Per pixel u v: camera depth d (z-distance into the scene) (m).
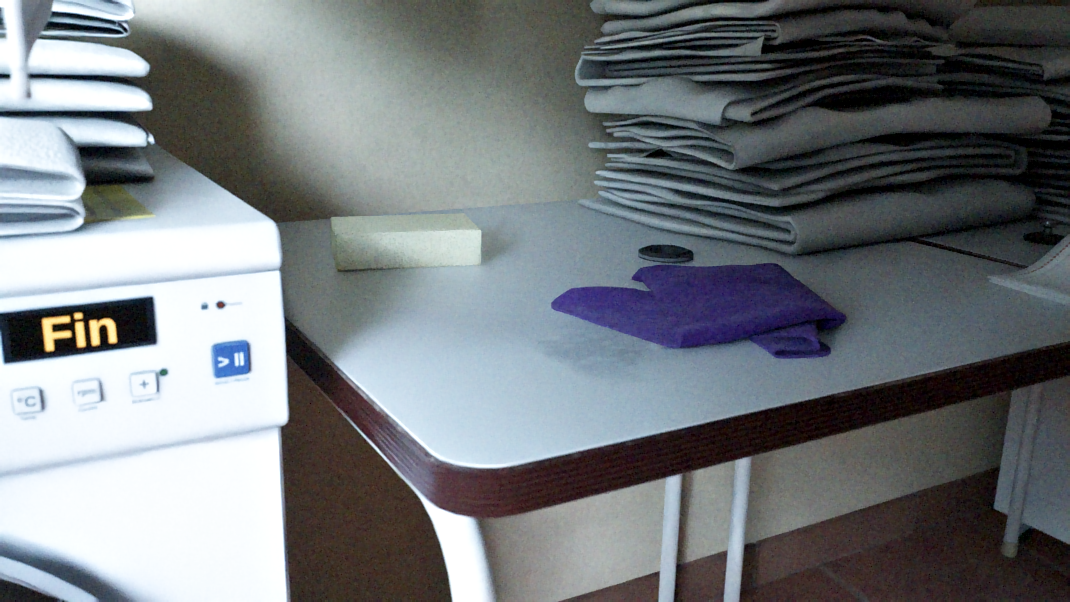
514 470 0.517
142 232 0.550
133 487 0.596
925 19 1.157
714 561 1.686
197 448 0.610
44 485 0.570
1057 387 1.800
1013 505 1.849
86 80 0.710
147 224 0.568
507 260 0.976
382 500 1.341
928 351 0.717
